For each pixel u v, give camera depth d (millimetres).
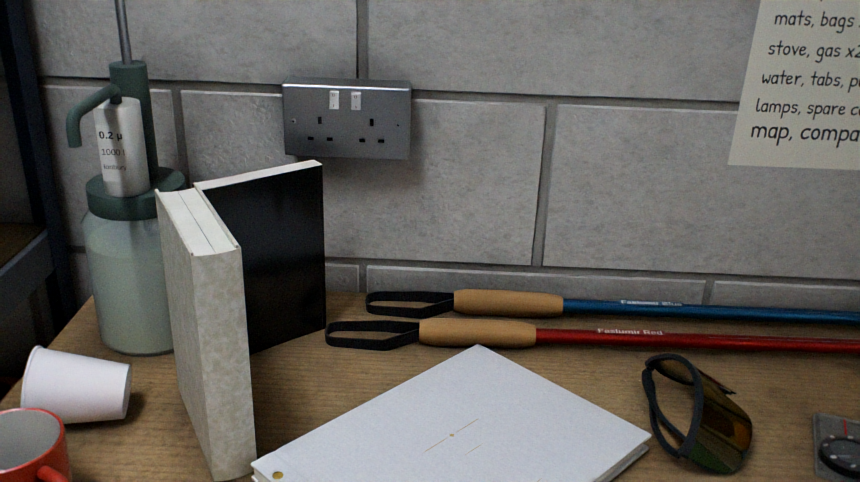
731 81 929
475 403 813
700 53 917
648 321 1013
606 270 1044
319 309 960
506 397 825
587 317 1018
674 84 934
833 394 881
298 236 903
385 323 970
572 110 953
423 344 950
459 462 730
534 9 905
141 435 788
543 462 734
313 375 887
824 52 908
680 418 835
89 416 778
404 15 914
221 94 963
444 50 929
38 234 992
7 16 879
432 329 933
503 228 1021
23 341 1129
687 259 1028
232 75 953
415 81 946
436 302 1035
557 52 924
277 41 934
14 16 890
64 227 1049
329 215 1024
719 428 761
